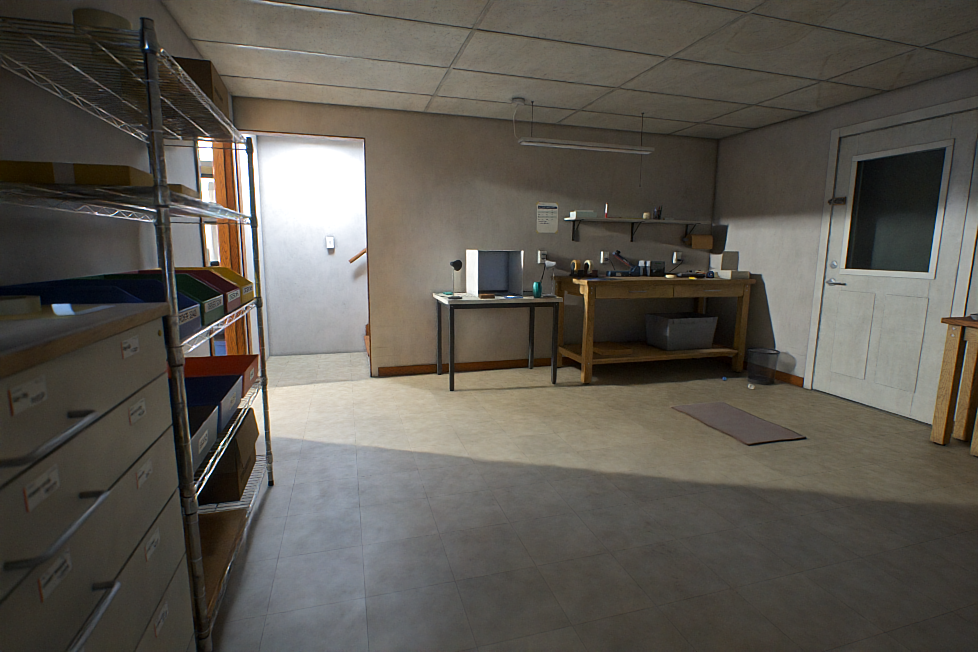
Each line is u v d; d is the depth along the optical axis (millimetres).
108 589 735
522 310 4775
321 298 5286
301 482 2438
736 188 4904
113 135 1790
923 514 2189
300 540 1954
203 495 1893
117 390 789
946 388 2935
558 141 3939
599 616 1566
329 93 3733
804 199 4179
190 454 1182
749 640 1471
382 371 4464
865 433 3178
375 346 4421
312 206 5120
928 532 2047
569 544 1951
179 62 1697
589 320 4188
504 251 4187
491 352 4749
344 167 5150
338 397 3828
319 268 5233
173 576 1001
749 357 4392
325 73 3301
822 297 4054
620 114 4219
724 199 5065
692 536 2013
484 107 4070
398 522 2094
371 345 4409
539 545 1943
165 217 1086
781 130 4372
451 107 4080
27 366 554
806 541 1981
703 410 3595
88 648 669
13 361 531
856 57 2898
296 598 1629
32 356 564
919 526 2092
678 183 5054
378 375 4460
